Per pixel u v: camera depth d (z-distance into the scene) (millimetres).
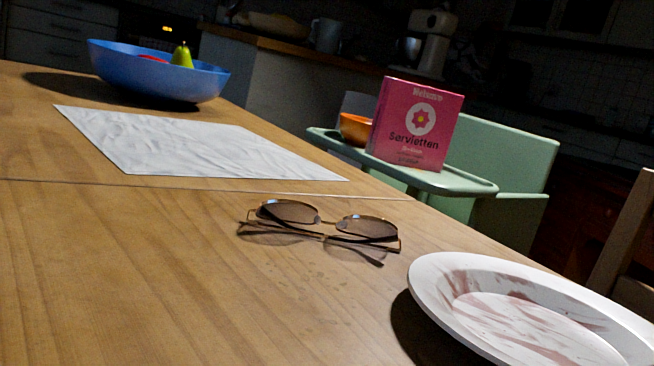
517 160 1303
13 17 2956
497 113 3951
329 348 286
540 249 1987
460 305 378
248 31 2314
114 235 357
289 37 2112
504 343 336
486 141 1368
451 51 4075
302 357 271
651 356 349
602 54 3895
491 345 300
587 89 3976
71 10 3103
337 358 279
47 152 496
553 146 1235
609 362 348
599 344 372
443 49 2634
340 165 790
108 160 520
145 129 691
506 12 4606
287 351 273
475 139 1393
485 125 1371
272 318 302
